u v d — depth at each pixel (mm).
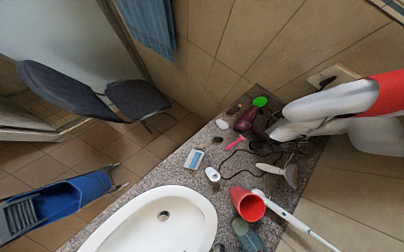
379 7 195
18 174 874
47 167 923
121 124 1146
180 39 501
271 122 531
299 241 280
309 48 289
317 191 341
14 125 730
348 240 231
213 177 341
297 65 336
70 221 857
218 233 349
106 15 559
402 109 132
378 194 253
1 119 710
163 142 1183
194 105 1125
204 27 394
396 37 209
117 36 663
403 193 232
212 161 414
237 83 537
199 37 439
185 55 572
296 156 491
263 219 369
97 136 1067
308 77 347
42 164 922
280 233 311
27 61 421
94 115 475
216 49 442
